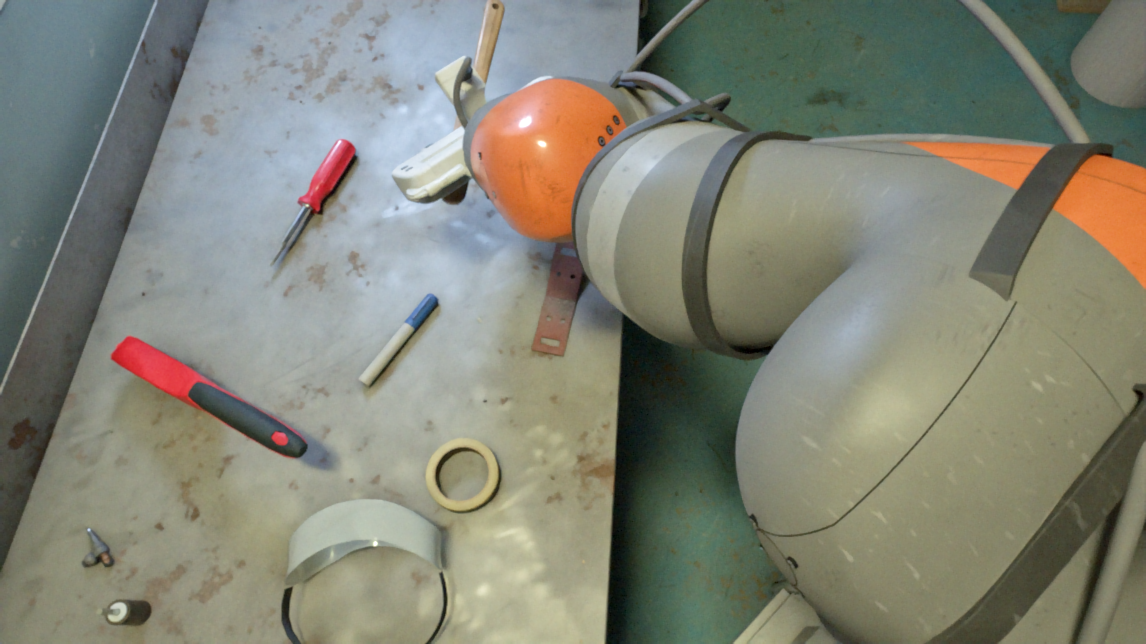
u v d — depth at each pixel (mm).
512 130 539
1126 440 238
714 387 1788
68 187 883
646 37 2222
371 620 764
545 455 834
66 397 855
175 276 917
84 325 876
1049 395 241
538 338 887
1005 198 285
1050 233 264
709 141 407
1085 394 242
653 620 1581
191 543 793
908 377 250
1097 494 241
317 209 938
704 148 401
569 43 1072
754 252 372
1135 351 244
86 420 844
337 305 904
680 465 1713
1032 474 241
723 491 1690
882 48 2214
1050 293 250
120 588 774
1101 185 281
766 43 2217
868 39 2227
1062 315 247
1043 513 244
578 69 1053
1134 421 237
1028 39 2232
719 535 1652
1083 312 247
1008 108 2130
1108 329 245
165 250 931
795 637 1434
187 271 920
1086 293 249
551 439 841
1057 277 253
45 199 850
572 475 825
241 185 970
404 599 772
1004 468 241
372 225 949
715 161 386
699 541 1646
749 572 1621
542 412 853
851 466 250
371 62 1054
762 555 1636
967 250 269
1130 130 2102
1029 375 242
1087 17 2268
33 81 824
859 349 262
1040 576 245
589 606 771
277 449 739
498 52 1064
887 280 278
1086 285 250
